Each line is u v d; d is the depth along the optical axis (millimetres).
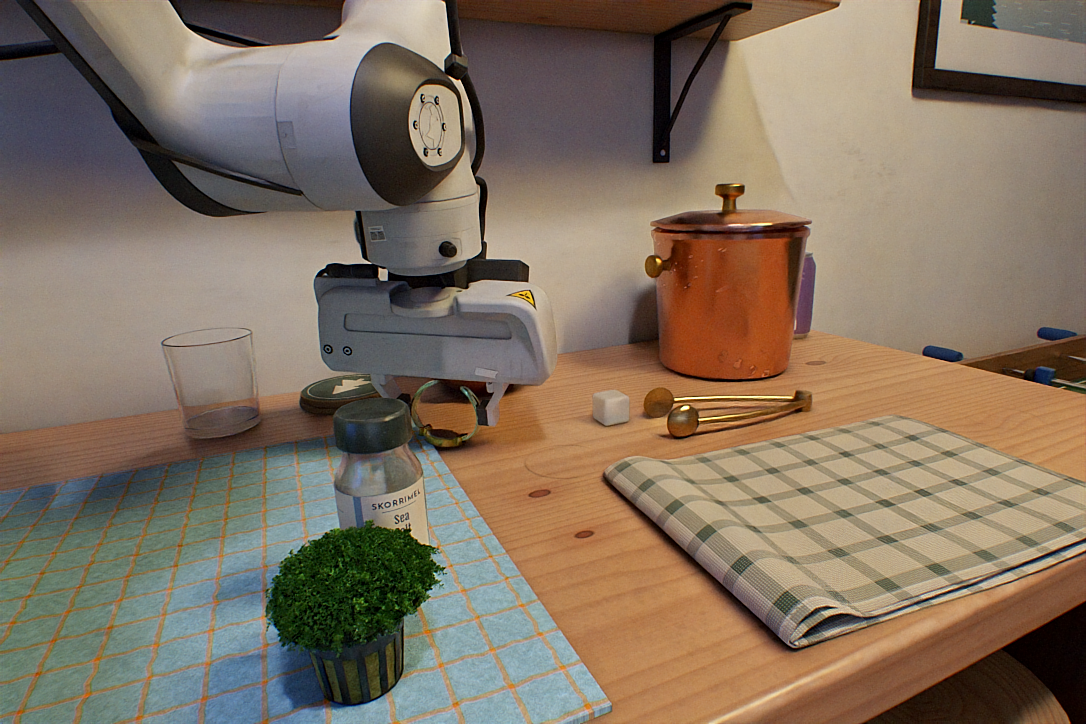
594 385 702
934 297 1159
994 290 1234
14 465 528
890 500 412
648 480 430
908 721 594
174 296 647
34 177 574
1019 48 1086
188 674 279
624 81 799
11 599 334
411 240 433
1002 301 1254
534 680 272
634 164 833
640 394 666
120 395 647
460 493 448
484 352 485
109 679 277
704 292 673
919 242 1106
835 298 1049
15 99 554
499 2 638
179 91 330
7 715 256
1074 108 1211
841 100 955
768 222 639
